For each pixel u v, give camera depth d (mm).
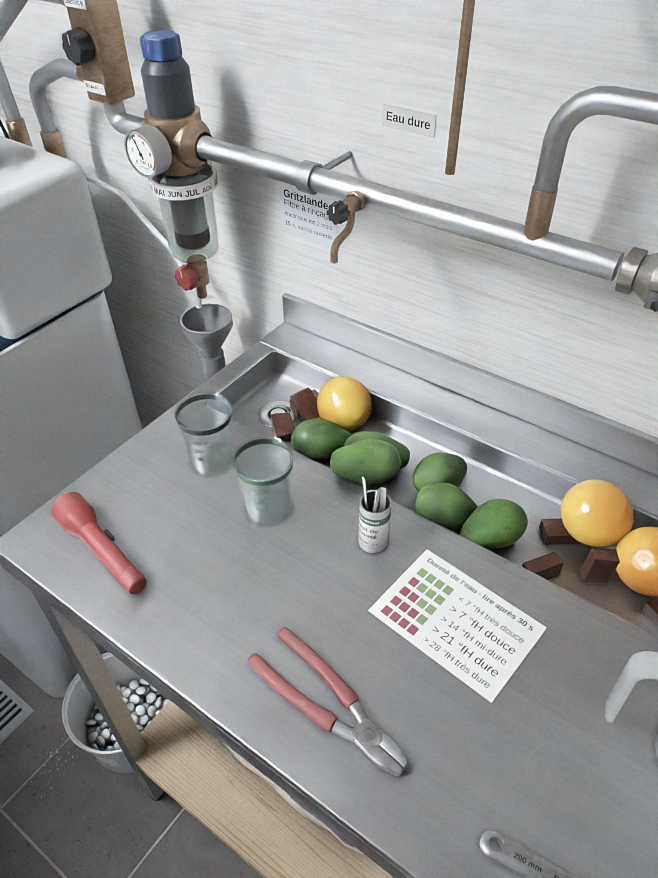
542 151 614
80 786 1398
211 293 1186
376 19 730
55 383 1136
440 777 592
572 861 545
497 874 539
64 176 998
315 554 765
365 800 580
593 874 538
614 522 752
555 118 591
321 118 843
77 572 754
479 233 694
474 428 909
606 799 577
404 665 668
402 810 574
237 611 715
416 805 577
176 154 870
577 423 867
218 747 1231
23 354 1061
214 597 727
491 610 708
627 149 657
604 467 854
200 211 951
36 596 864
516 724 624
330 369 1005
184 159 871
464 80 532
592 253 641
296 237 987
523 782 588
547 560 773
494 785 587
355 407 920
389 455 827
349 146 843
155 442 900
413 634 690
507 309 844
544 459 865
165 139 850
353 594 727
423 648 679
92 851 1312
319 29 776
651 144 642
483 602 715
